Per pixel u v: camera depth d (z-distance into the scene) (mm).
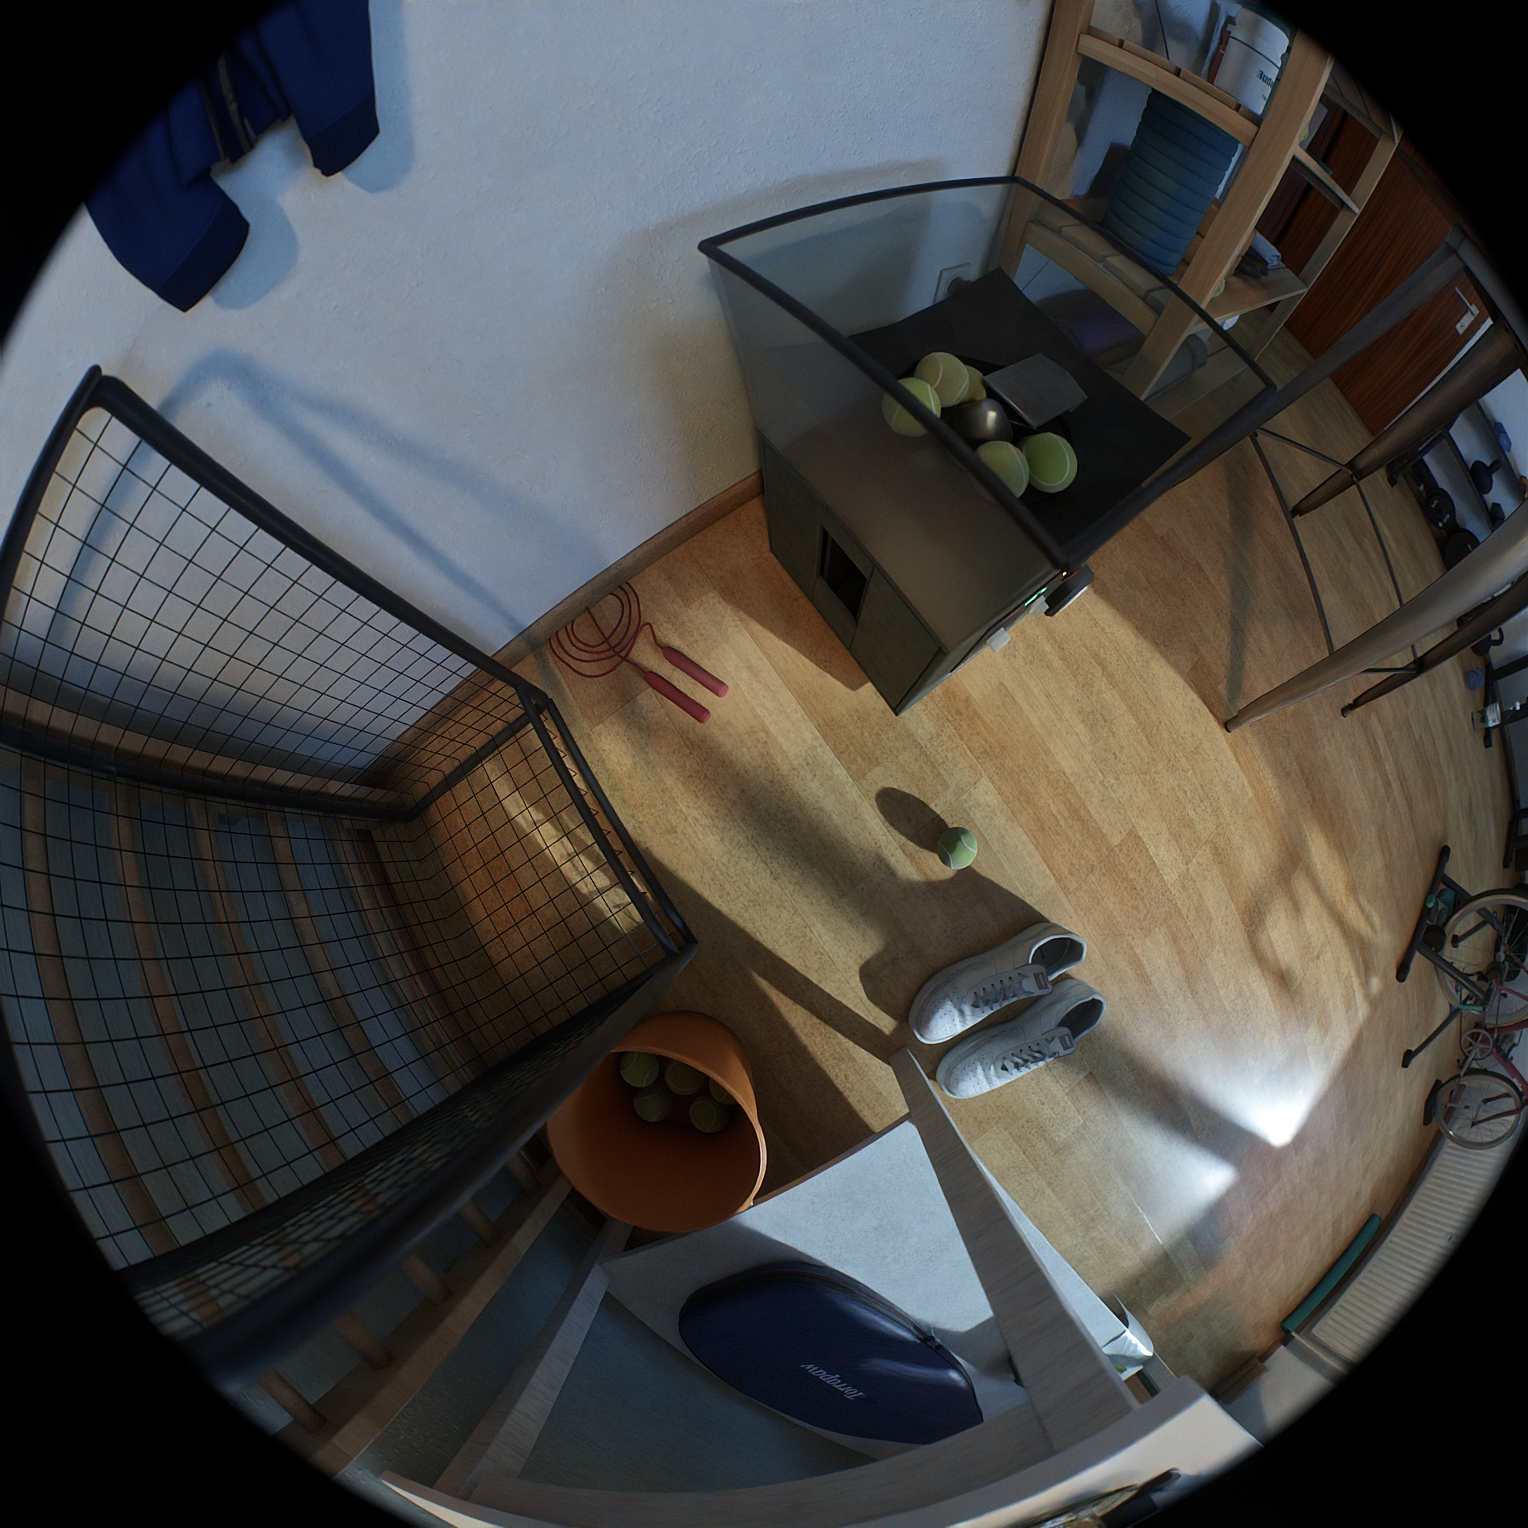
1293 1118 606
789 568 859
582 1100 603
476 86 153
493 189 258
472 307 355
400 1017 656
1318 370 409
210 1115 191
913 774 847
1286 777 800
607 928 814
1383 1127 485
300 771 679
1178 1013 723
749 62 236
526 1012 785
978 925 791
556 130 235
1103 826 811
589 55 174
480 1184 162
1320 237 619
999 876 805
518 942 812
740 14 175
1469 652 807
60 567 130
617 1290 493
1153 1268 561
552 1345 308
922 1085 603
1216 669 859
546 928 816
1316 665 577
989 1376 398
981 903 798
